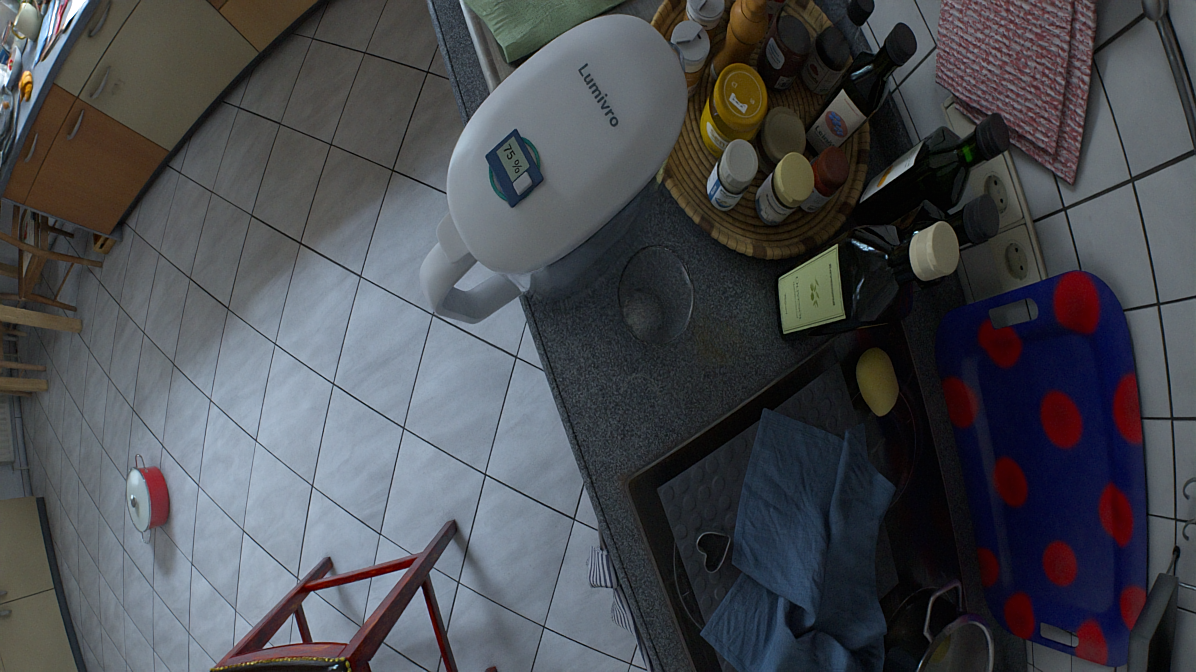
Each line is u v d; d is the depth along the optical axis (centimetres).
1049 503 42.1
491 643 138.3
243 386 144.2
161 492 135.8
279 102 152.1
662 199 60.4
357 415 143.6
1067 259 34.6
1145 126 19.9
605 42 32.8
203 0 106.7
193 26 110.6
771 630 55.4
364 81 152.2
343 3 155.0
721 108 51.0
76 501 138.8
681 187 58.9
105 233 136.0
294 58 153.5
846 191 58.9
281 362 144.8
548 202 31.9
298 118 151.5
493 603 139.4
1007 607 50.7
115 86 97.2
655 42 33.4
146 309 146.4
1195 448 18.0
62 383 143.6
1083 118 26.7
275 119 151.6
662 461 57.6
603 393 58.7
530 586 139.8
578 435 58.3
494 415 143.7
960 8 37.2
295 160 150.2
